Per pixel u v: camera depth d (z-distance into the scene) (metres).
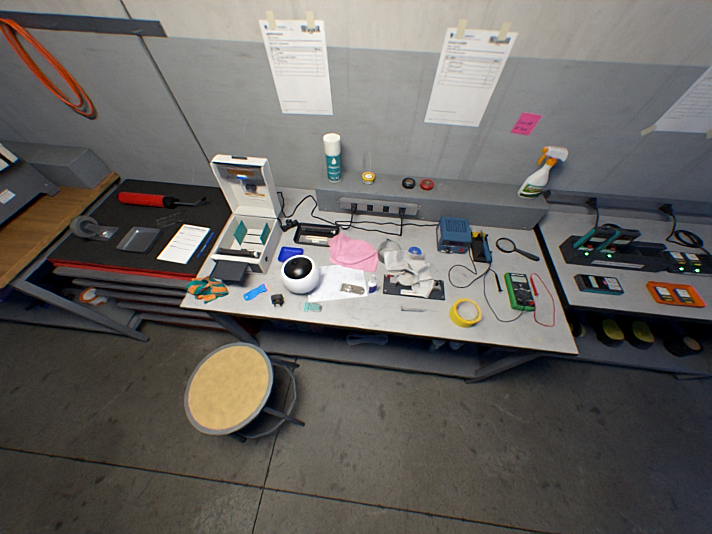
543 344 0.895
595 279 1.016
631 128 0.936
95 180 1.329
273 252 1.089
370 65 0.868
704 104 0.851
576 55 0.786
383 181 1.171
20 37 0.927
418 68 0.859
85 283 1.191
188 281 1.101
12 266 1.048
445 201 1.109
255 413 0.974
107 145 1.277
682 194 1.130
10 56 0.985
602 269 1.079
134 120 1.145
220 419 0.959
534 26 0.744
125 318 1.660
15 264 1.054
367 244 1.109
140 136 1.210
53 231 1.164
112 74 0.993
